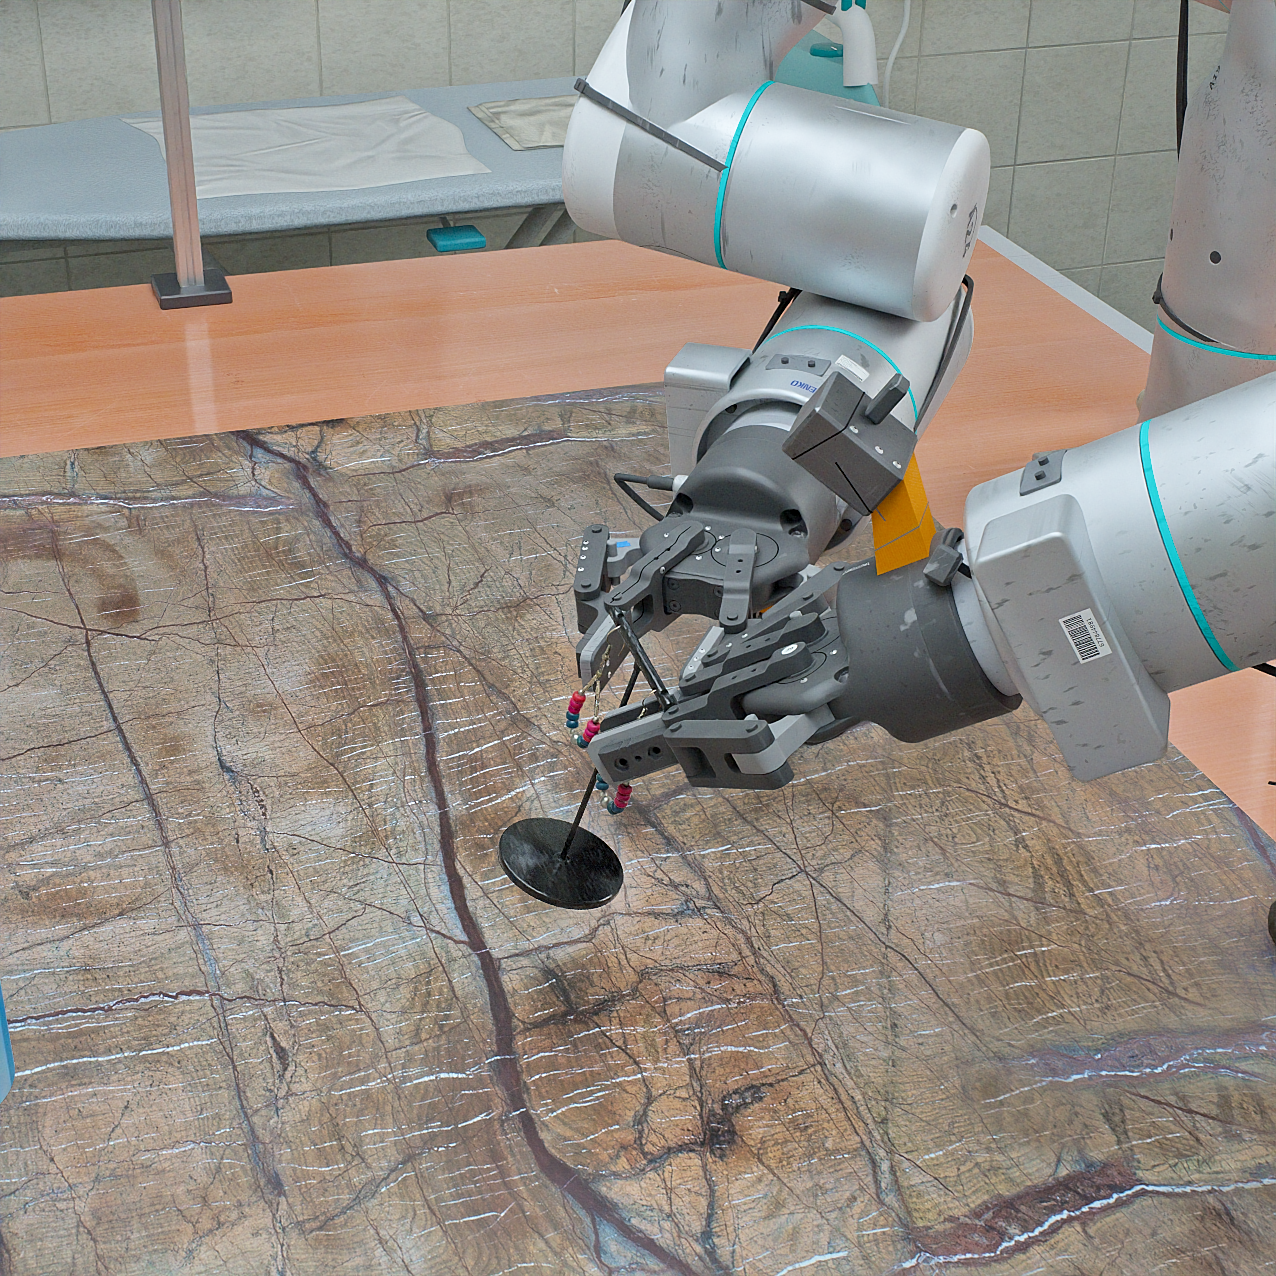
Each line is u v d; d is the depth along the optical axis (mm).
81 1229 843
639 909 1035
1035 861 1075
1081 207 2802
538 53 2453
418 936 1014
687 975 990
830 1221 852
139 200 1988
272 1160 879
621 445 1525
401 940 1011
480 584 1333
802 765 1152
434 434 1538
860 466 780
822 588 956
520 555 1369
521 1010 966
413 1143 889
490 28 2420
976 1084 926
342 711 1195
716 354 1077
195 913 1027
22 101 2282
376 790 1125
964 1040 952
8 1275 821
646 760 863
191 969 989
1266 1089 925
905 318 1113
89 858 1067
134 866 1061
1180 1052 946
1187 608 742
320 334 1718
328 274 1845
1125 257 2863
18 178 2045
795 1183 871
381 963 995
